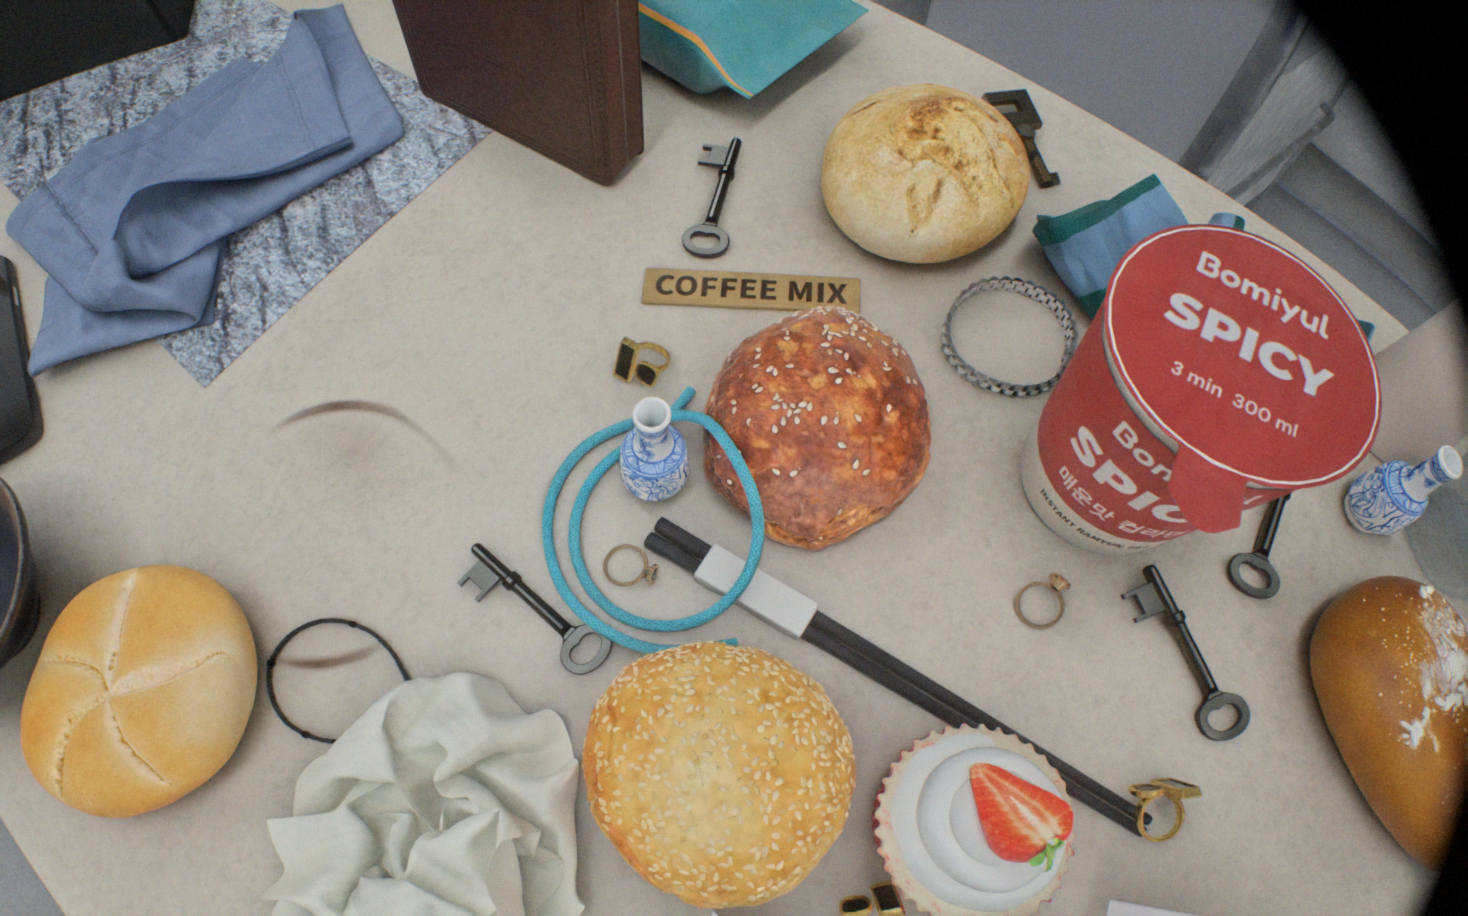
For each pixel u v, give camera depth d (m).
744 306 0.362
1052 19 0.690
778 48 0.385
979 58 0.405
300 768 0.313
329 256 0.396
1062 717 0.292
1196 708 0.288
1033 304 0.351
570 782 0.287
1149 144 0.689
